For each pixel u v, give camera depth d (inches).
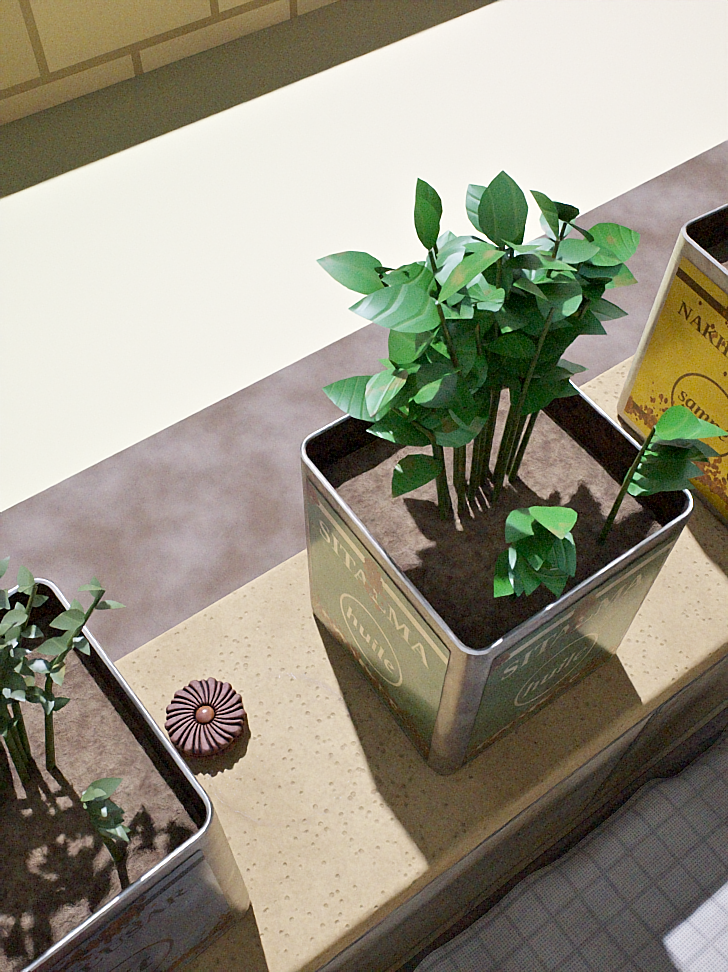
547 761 23.21
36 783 16.83
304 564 26.18
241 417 77.06
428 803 22.61
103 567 69.21
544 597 18.92
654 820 28.94
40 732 17.27
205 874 16.76
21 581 15.08
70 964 15.14
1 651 14.15
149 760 17.07
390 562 18.12
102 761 16.99
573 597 17.93
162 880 15.38
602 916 27.57
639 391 27.54
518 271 16.62
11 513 71.69
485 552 19.44
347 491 20.32
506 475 20.63
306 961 20.75
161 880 15.35
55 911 15.57
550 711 23.92
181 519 71.58
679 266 23.88
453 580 19.09
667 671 24.56
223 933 20.71
